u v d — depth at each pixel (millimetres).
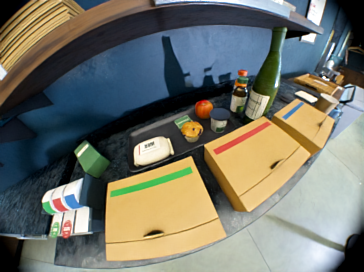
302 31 224
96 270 482
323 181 574
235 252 518
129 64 321
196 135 286
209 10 137
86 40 114
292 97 352
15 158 290
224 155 197
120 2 80
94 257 132
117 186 195
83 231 144
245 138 211
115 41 206
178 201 156
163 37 292
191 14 154
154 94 443
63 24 67
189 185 172
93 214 177
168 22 187
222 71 464
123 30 150
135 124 477
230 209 178
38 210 217
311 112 205
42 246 540
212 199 203
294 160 143
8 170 291
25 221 174
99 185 246
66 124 358
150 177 198
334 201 406
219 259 511
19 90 91
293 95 389
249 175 156
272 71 170
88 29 88
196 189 164
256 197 128
